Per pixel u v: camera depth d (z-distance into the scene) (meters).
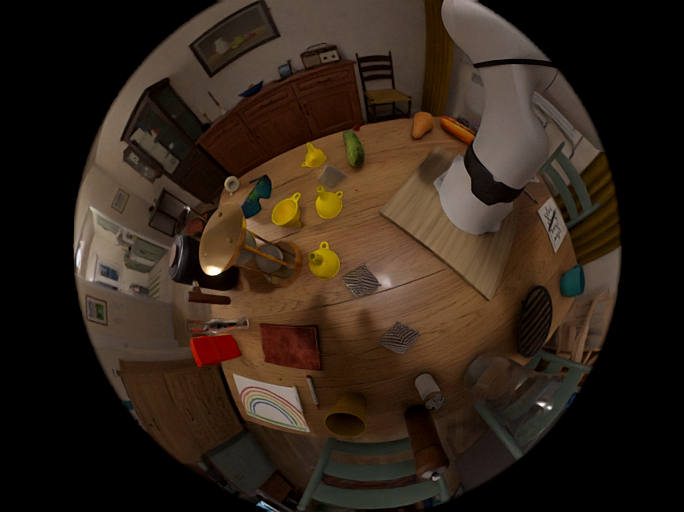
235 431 0.474
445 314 0.233
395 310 0.255
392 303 0.260
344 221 0.329
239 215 0.165
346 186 0.358
